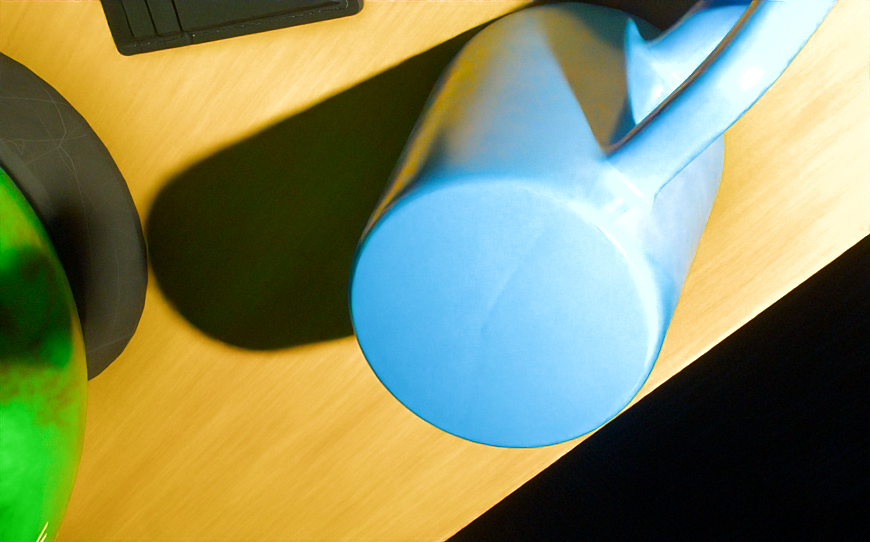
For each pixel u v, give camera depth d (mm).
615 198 208
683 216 234
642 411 1393
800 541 1413
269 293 369
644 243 208
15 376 260
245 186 351
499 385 225
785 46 200
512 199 204
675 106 204
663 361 334
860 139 284
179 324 388
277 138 339
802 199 297
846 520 1377
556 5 287
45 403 272
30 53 352
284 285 365
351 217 344
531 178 204
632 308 207
